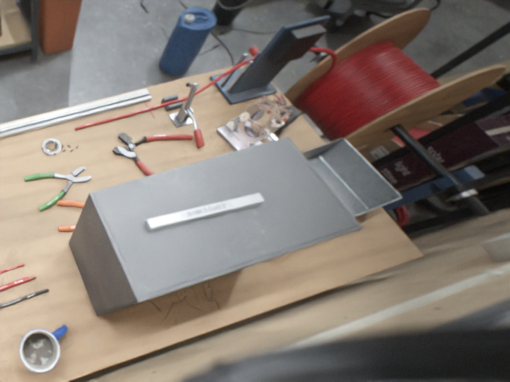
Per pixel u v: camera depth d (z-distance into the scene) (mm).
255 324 665
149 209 433
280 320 621
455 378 97
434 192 817
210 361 487
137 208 434
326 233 415
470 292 403
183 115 786
